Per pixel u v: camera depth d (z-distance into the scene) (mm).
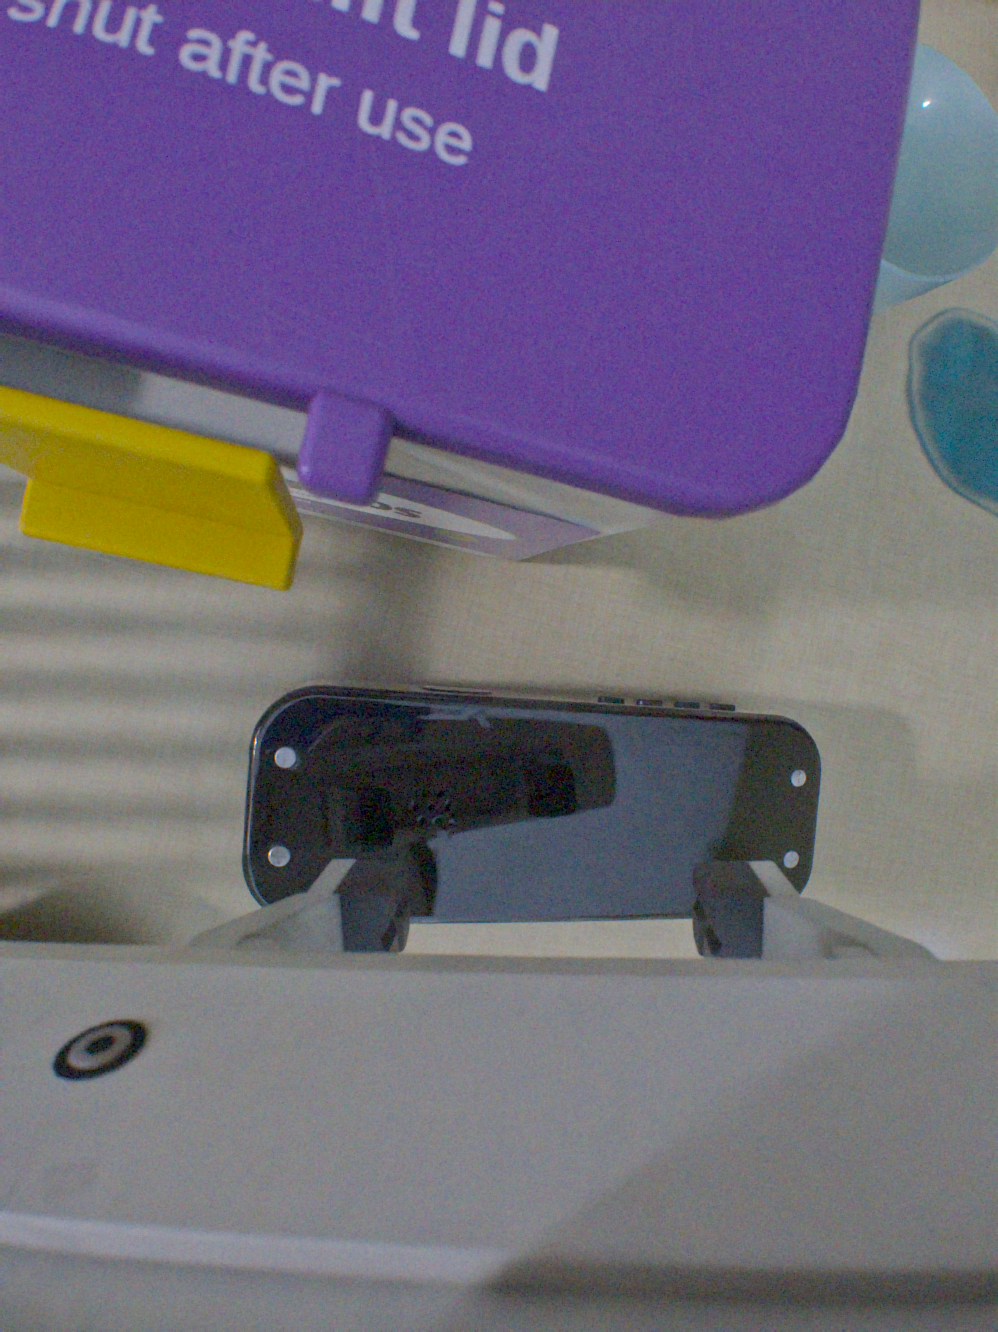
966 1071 58
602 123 81
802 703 235
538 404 80
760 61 86
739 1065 60
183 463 73
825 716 237
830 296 89
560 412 81
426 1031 66
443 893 165
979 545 251
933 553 246
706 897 116
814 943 99
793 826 187
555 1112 55
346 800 159
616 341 82
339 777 158
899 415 240
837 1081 57
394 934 121
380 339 76
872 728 242
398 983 73
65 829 183
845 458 236
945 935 253
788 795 186
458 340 78
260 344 73
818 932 99
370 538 199
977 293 247
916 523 244
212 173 71
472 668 207
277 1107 57
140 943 188
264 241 73
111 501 106
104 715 184
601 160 81
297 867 157
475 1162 51
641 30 82
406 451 95
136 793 187
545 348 80
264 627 193
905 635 244
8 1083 60
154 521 107
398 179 76
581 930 218
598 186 81
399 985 73
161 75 70
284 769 155
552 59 79
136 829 187
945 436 245
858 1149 51
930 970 73
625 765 175
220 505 94
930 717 248
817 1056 60
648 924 224
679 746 178
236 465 74
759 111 86
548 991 71
